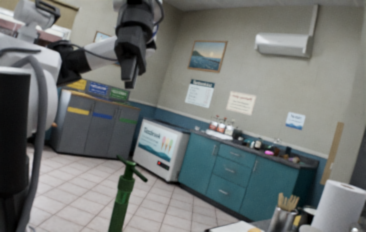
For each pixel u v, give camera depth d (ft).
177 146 14.364
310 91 12.115
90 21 15.313
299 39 12.117
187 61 18.176
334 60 11.470
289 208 2.912
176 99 18.291
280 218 2.759
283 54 13.121
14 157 0.671
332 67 11.502
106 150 15.868
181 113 17.680
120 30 2.020
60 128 14.156
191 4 17.549
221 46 16.275
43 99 0.813
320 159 11.283
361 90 5.721
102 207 9.413
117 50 1.955
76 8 14.402
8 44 2.113
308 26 12.587
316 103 11.827
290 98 12.781
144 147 16.202
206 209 12.248
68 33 14.784
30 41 2.453
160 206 11.160
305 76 12.392
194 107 17.052
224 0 15.466
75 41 15.021
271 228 2.815
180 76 18.399
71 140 14.380
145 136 16.304
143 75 18.394
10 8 12.232
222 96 15.689
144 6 2.141
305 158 11.710
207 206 12.704
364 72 5.714
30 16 2.341
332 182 2.424
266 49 13.584
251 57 14.724
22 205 0.811
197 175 13.664
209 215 11.564
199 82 17.080
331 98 11.358
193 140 14.243
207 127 16.074
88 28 15.337
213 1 16.072
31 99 0.807
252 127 14.004
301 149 11.943
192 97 17.281
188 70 17.966
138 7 2.112
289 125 12.582
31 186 0.814
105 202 9.935
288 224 2.736
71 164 13.165
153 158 15.488
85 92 16.015
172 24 18.998
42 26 2.533
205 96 16.550
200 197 13.583
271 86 13.608
